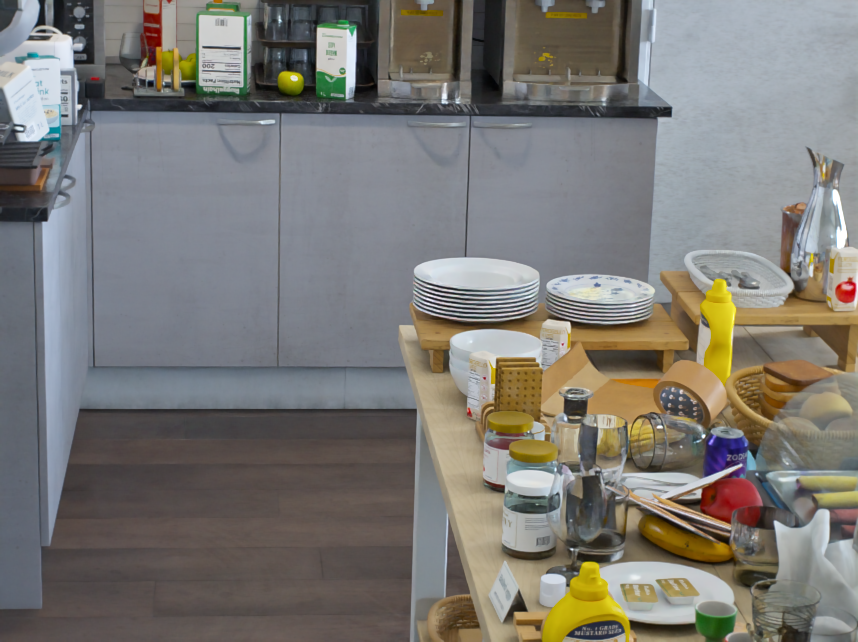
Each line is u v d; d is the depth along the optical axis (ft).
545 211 18.412
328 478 17.164
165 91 17.916
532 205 18.386
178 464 17.382
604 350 11.946
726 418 10.795
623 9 18.688
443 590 12.501
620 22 18.742
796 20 20.114
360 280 18.426
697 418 10.253
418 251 18.403
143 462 17.407
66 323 15.797
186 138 17.931
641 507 9.391
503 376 10.078
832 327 11.894
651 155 18.364
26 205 13.659
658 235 20.578
